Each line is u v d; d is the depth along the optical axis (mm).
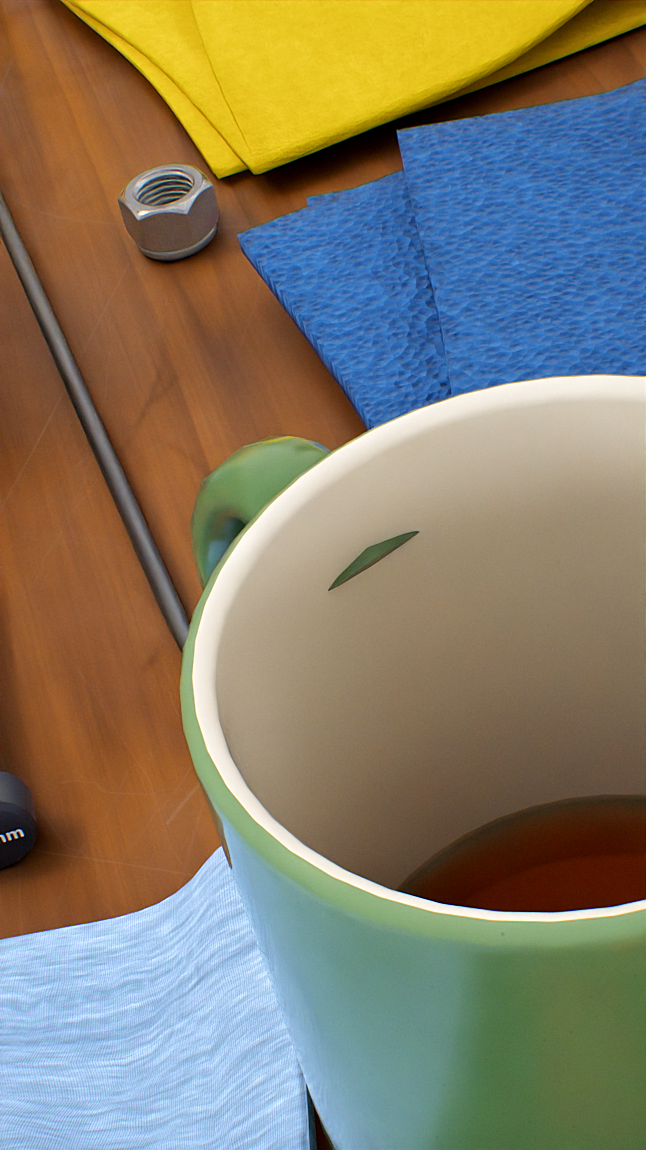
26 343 450
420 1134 223
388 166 474
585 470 252
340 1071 227
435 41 485
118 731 361
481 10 489
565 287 387
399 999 203
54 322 443
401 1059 213
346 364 393
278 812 247
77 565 395
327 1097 239
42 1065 308
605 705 278
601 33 493
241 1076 288
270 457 261
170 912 323
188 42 508
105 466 407
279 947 217
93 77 528
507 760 284
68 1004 317
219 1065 293
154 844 341
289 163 483
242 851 208
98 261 468
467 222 407
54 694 371
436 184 419
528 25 483
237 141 477
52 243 477
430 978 198
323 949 206
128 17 523
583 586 265
